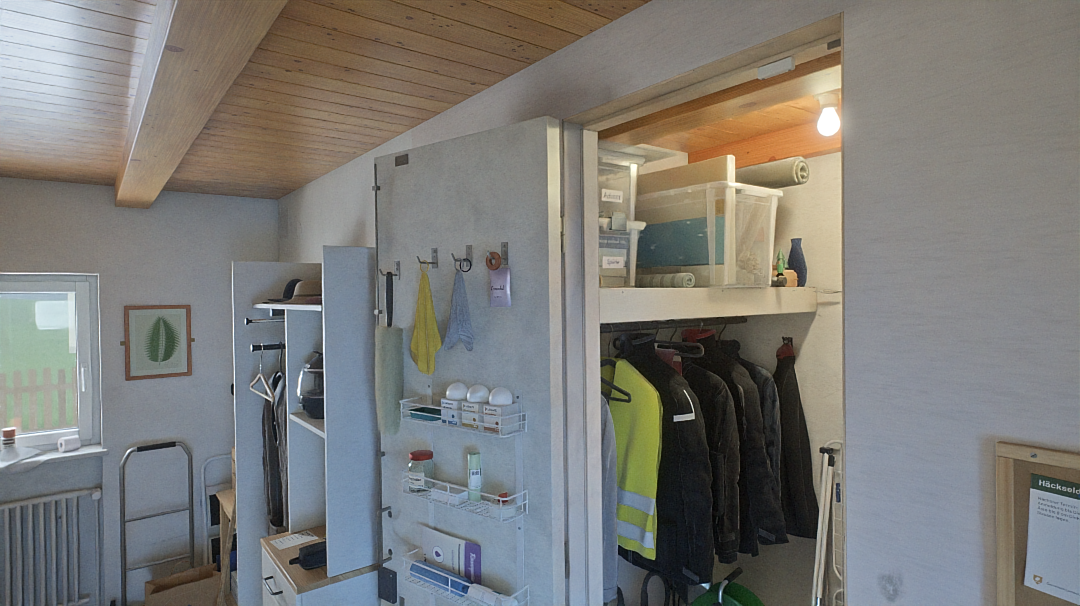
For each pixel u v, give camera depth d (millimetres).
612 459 1669
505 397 1485
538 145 1482
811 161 2317
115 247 3326
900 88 899
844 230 968
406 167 1791
